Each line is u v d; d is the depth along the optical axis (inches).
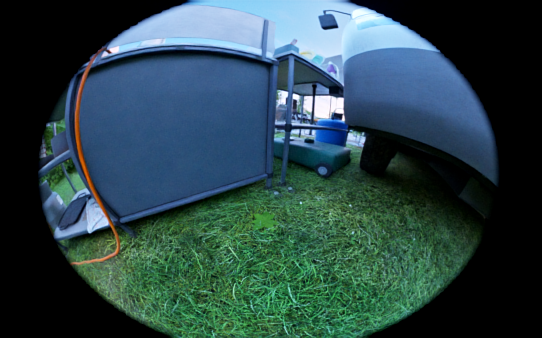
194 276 7.12
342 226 14.84
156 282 4.48
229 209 17.69
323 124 46.29
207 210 17.35
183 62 5.91
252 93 13.04
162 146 9.92
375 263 7.74
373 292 3.65
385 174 30.91
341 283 6.29
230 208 18.31
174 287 4.85
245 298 5.51
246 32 5.55
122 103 4.73
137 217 9.49
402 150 24.71
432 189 20.74
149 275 4.89
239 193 22.26
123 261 4.56
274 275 8.44
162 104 7.75
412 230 10.36
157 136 9.10
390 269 5.93
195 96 9.40
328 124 44.53
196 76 7.97
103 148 5.21
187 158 12.40
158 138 9.26
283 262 10.12
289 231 14.66
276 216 17.38
